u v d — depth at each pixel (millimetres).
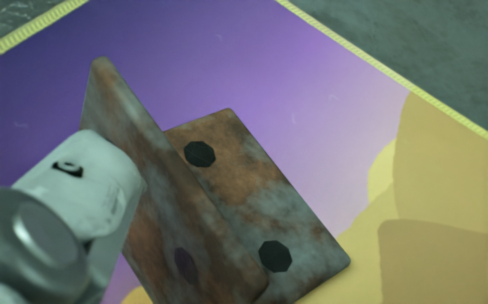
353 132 187
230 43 193
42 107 155
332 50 208
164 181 109
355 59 209
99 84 116
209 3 202
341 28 225
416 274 162
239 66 188
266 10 210
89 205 65
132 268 134
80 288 52
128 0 189
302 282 143
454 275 166
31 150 146
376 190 175
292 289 141
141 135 110
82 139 82
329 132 183
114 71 115
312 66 200
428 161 190
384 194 175
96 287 58
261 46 197
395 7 245
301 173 170
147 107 166
